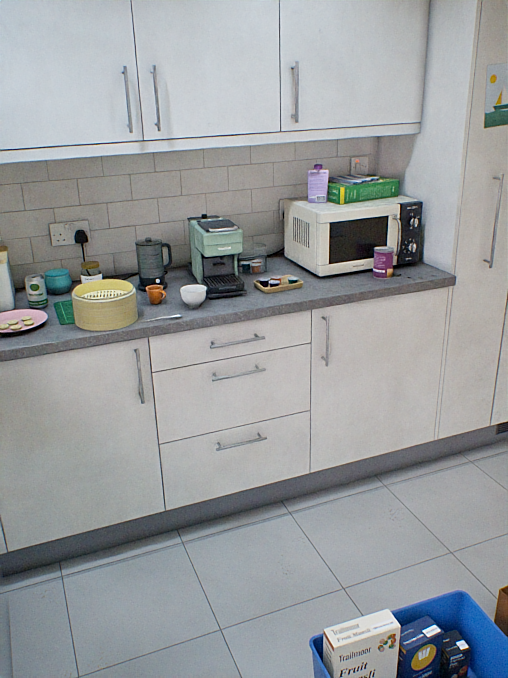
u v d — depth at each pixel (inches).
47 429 82.74
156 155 97.48
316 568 90.95
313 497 105.90
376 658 67.55
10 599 87.12
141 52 80.20
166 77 82.35
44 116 78.74
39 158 80.39
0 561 89.83
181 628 81.84
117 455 87.95
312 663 76.54
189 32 81.43
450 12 88.42
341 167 109.69
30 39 75.25
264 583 88.58
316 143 106.41
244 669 76.02
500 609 74.48
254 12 83.48
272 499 104.27
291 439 98.22
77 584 89.34
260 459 97.39
